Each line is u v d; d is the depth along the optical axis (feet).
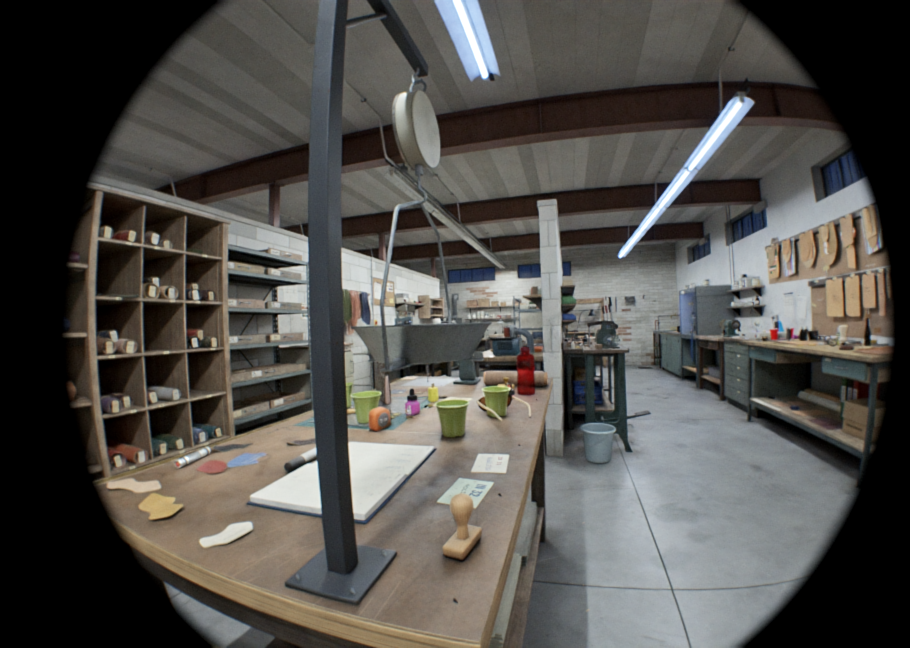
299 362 11.403
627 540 5.840
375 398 3.616
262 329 10.904
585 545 5.803
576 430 12.342
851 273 9.242
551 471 9.001
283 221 19.275
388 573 1.351
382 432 3.314
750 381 12.034
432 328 1.880
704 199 15.194
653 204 15.741
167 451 6.244
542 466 5.959
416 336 1.890
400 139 2.099
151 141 9.471
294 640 1.433
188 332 7.058
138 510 1.662
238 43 6.395
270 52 6.868
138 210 5.765
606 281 29.634
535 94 9.127
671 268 28.389
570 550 5.694
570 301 13.821
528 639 3.906
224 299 7.509
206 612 3.966
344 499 1.336
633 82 8.498
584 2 6.038
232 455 2.667
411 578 1.322
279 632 1.454
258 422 10.571
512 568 4.094
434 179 14.709
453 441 3.003
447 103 9.437
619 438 11.278
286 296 11.952
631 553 5.467
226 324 7.548
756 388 12.172
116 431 6.050
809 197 11.107
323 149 1.303
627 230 23.052
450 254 25.989
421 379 6.516
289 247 12.137
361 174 13.858
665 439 10.886
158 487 1.986
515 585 3.916
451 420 3.089
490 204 17.554
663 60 7.587
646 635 3.769
